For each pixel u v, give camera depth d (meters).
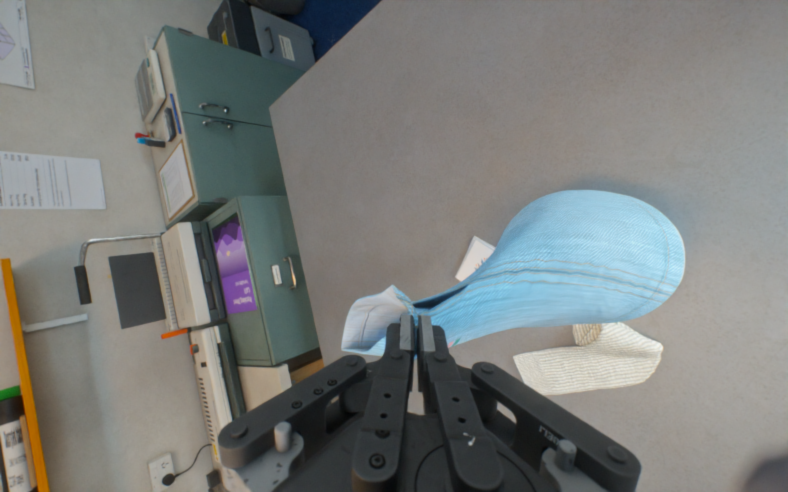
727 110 0.372
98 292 1.309
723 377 0.398
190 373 1.475
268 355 1.033
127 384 1.315
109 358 1.292
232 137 1.384
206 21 1.876
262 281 1.043
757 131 0.359
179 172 1.329
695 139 0.391
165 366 1.415
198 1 1.866
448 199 0.609
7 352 1.113
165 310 1.288
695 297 0.406
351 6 1.850
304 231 0.901
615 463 0.097
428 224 0.643
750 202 0.368
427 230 0.646
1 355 1.102
